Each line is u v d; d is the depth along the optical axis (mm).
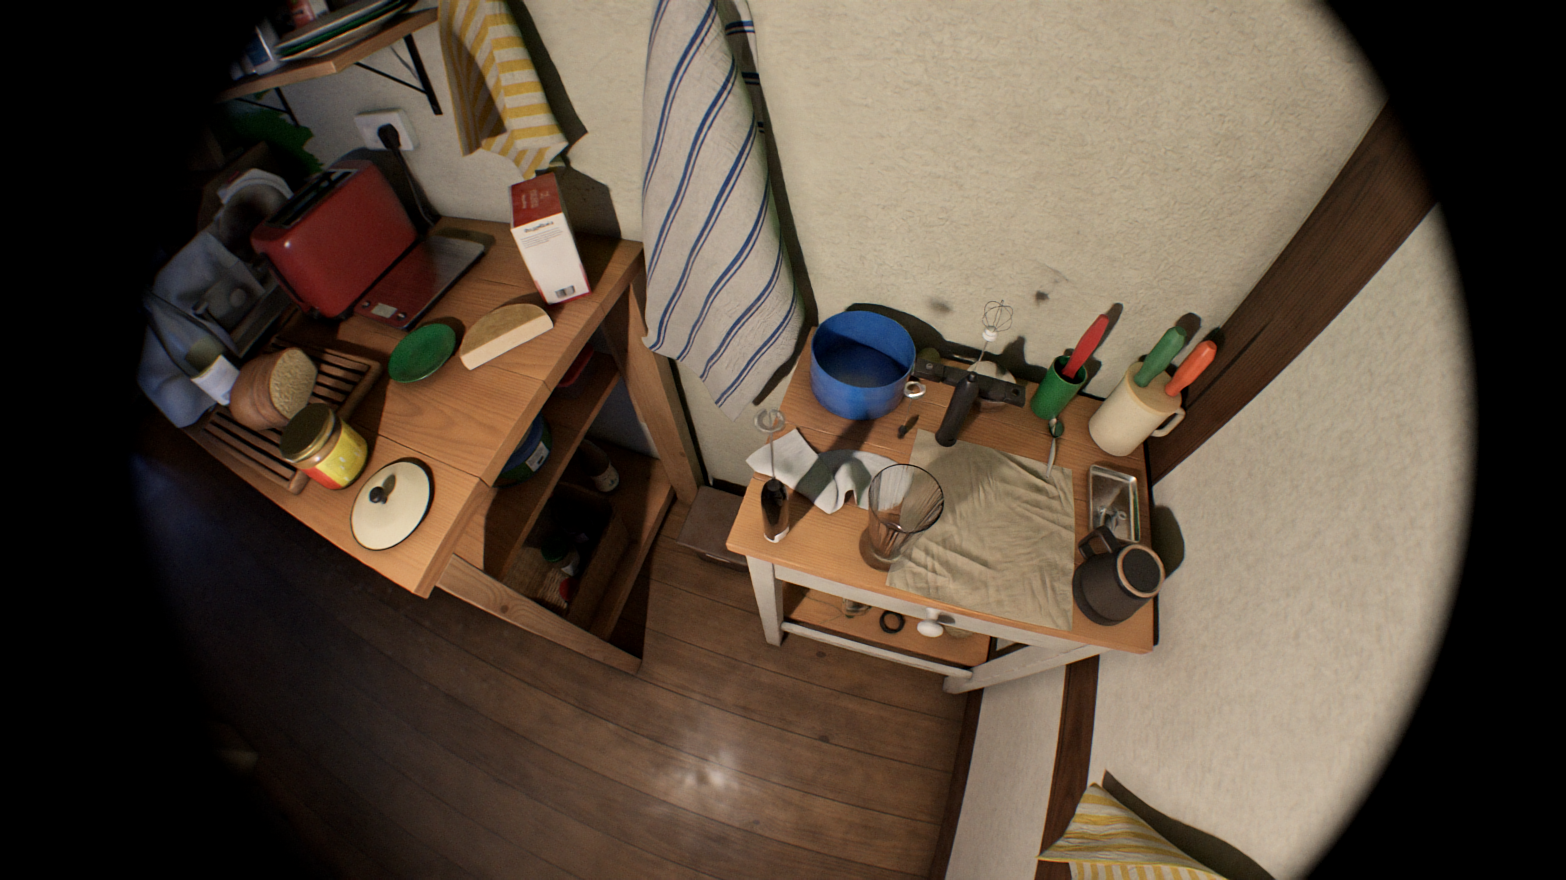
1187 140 429
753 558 689
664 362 1000
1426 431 251
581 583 1095
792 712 1235
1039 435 723
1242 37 324
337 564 1365
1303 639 334
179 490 1445
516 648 1284
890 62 478
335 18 461
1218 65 356
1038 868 602
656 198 623
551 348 668
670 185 594
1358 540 303
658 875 986
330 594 1305
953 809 1037
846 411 711
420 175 791
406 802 1003
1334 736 261
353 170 644
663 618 1363
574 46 537
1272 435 450
